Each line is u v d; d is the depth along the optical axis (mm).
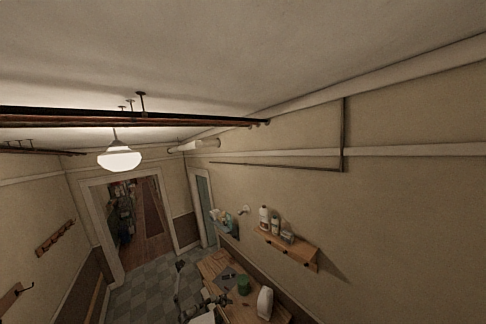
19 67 294
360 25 288
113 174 2215
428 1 238
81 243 1845
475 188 390
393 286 593
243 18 253
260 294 1226
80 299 1507
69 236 1627
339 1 232
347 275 752
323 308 919
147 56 325
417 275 525
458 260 437
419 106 448
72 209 1840
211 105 777
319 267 889
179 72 412
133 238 3840
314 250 846
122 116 479
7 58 265
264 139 1068
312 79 550
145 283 2395
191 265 2745
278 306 1275
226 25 265
